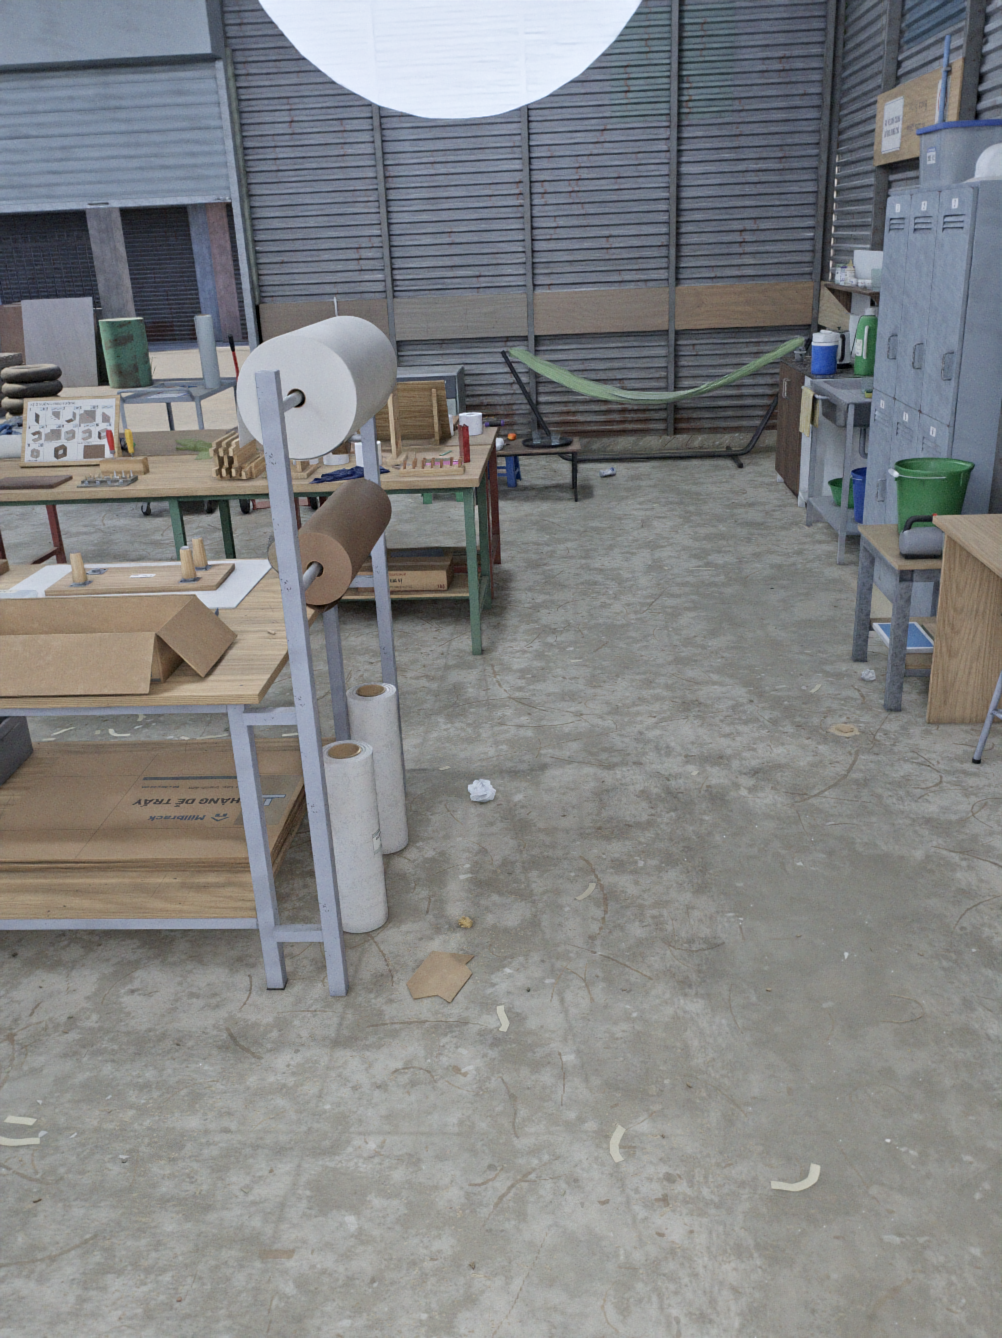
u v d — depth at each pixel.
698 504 7.317
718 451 8.728
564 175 8.528
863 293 6.372
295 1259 1.990
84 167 8.536
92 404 5.199
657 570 5.934
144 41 7.950
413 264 8.817
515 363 9.075
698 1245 1.981
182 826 2.967
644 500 7.493
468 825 3.438
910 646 4.169
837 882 3.053
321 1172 2.174
